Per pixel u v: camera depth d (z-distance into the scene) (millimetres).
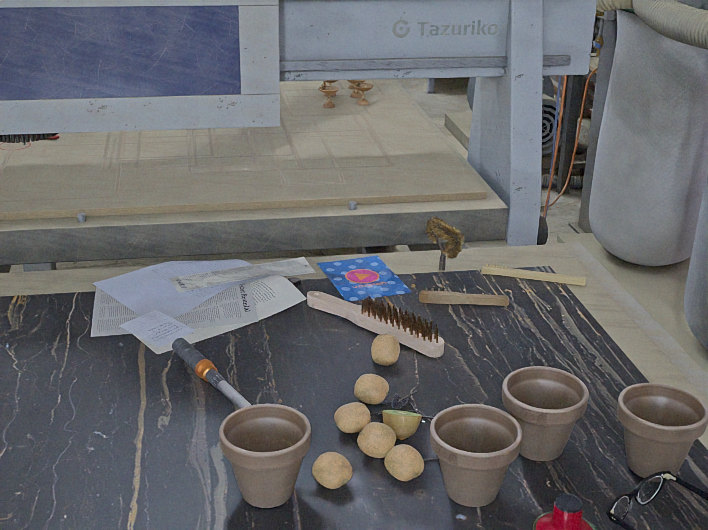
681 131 3458
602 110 4162
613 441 1362
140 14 1902
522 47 2290
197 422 1386
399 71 2303
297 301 1716
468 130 5625
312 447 1335
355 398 1451
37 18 2036
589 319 1699
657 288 3635
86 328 1635
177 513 1203
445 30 2280
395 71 2301
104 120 1972
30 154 2474
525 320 1692
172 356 1555
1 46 1883
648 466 1265
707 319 3018
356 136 2670
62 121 1959
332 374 1513
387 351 1515
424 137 2673
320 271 1864
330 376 1508
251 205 2197
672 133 3467
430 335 1563
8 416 1391
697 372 1578
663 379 1521
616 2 3104
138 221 2122
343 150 2553
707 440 1370
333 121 2800
